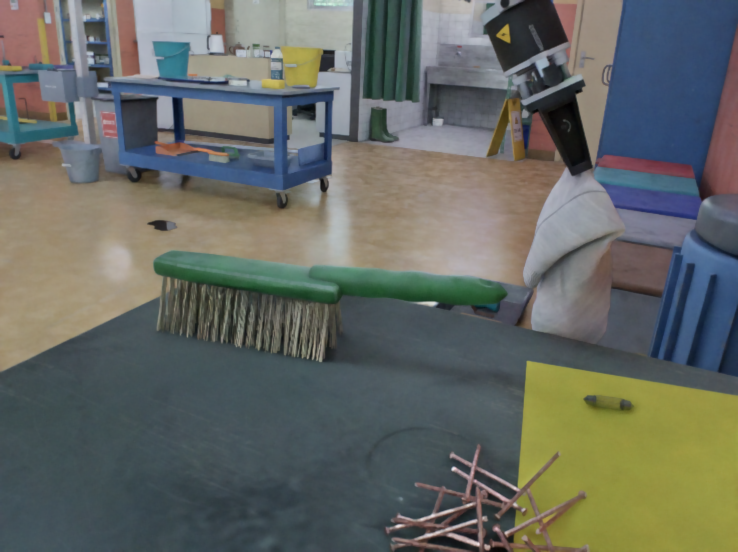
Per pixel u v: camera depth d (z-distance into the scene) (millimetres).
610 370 450
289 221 3534
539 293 550
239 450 343
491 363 453
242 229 3346
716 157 2399
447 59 8129
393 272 431
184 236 3184
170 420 367
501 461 344
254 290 447
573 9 5413
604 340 1308
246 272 447
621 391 421
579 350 479
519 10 439
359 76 6239
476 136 7366
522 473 334
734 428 383
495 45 465
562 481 329
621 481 331
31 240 3016
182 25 6263
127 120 4377
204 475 322
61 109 7154
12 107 4736
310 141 6399
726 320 607
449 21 7961
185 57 4248
